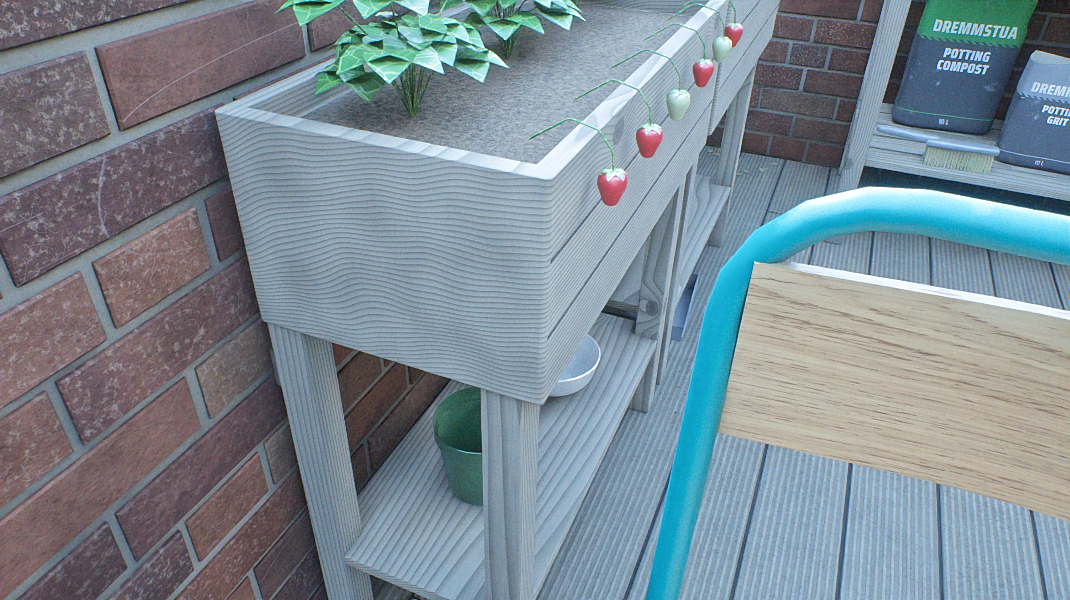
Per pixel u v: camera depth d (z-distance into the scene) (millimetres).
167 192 623
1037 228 326
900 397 398
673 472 463
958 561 1173
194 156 640
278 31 698
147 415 661
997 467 401
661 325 1335
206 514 767
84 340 581
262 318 746
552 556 953
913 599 1115
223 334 724
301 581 975
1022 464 394
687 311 1721
